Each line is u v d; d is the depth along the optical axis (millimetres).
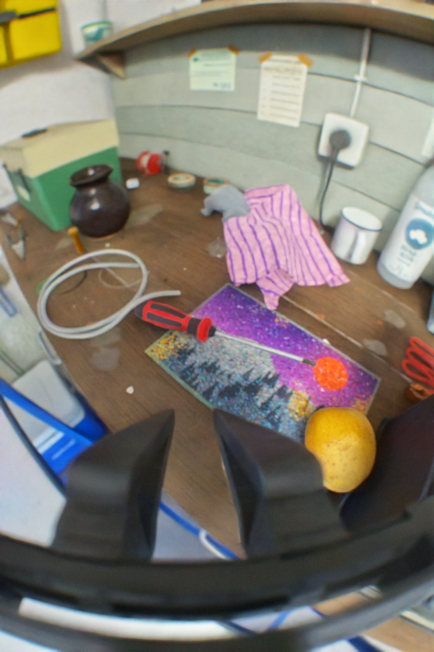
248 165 566
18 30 271
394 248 370
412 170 326
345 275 416
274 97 404
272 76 371
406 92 244
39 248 464
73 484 56
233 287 383
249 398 274
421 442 148
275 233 382
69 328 333
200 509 203
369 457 181
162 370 297
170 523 805
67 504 52
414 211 308
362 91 293
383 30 186
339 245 436
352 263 440
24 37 297
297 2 174
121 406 267
